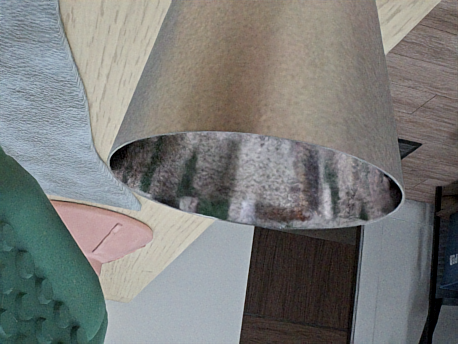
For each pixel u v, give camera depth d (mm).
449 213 2930
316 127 95
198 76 101
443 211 2935
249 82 97
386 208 118
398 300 3130
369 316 3071
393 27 212
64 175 396
